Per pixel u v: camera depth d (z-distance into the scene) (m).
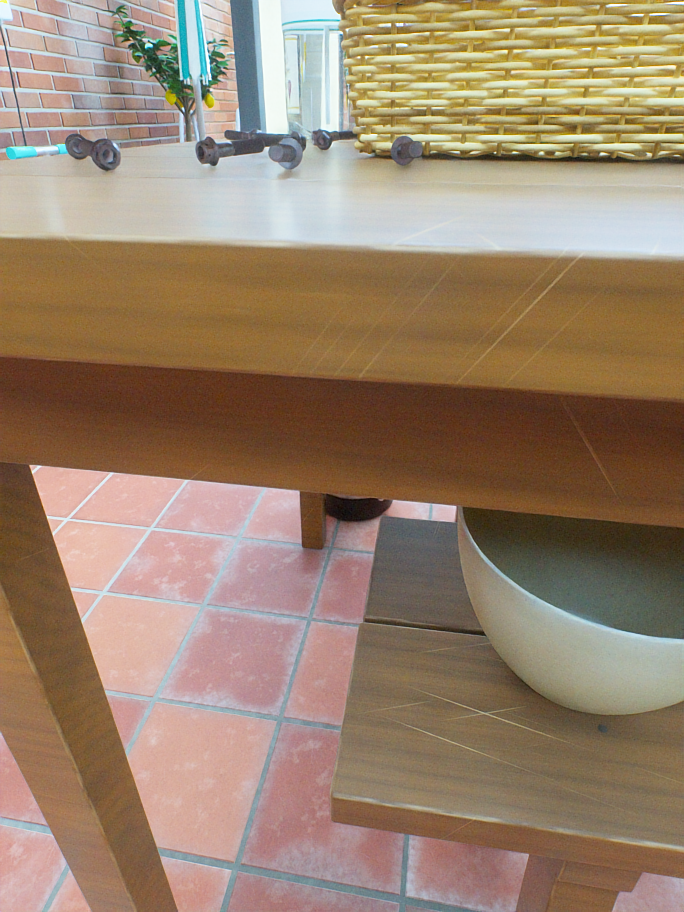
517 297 0.132
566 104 0.334
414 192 0.216
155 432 0.227
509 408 0.197
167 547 1.198
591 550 0.431
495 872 0.684
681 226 0.151
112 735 0.401
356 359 0.146
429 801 0.317
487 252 0.128
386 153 0.379
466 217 0.164
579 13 0.307
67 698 0.344
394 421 0.207
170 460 0.233
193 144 0.561
